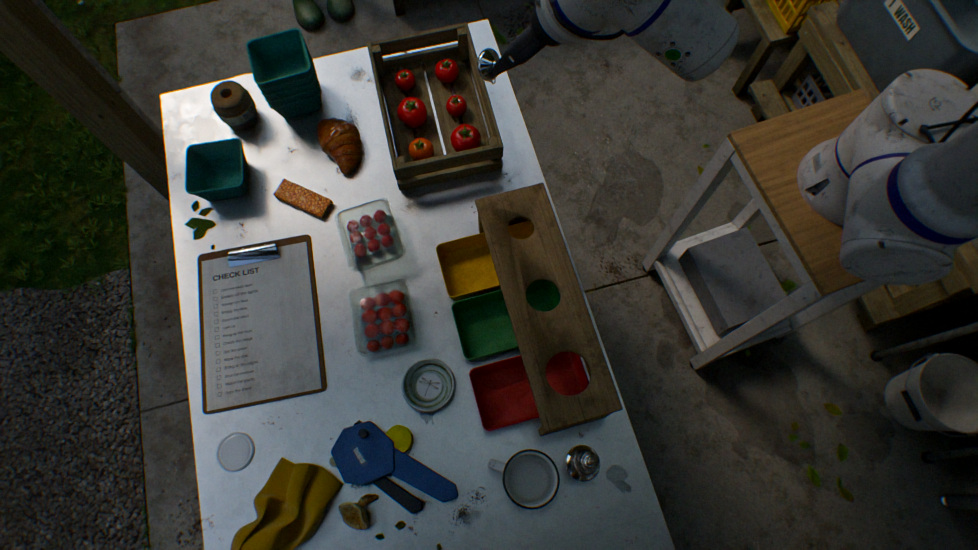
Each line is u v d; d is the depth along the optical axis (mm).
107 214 2219
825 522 1802
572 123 2321
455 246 1173
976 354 1974
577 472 981
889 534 1787
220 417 1084
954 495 1766
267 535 967
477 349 1117
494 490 1032
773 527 1800
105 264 2147
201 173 1242
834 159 1175
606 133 2302
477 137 1223
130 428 1939
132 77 2438
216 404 1088
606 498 1024
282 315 1146
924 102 1008
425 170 1186
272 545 960
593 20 779
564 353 1111
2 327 2069
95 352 2032
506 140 1280
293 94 1231
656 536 1001
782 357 1983
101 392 1983
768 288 1806
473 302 1128
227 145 1228
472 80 1330
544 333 991
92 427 1942
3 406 1972
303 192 1227
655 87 2373
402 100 1313
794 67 2014
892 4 1586
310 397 1094
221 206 1236
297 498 998
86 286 2118
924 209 876
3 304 2099
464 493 1031
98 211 2224
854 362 1972
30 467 1901
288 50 1249
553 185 2226
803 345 1996
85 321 2071
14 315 2084
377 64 1297
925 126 974
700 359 1877
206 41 2496
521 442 1059
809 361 1976
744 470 1860
